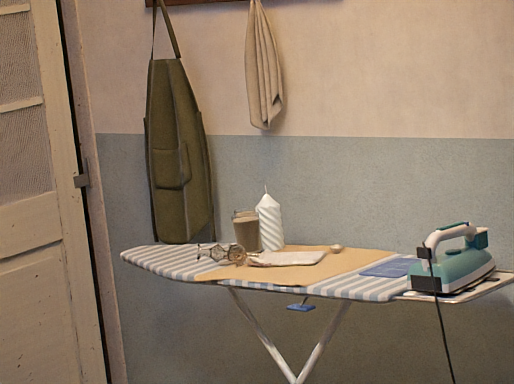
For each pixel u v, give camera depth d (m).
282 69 4.413
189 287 4.880
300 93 4.383
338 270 3.919
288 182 4.487
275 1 4.378
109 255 5.111
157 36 4.748
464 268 3.609
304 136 4.406
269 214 4.227
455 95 4.007
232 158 4.627
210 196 4.629
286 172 4.484
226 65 4.566
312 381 4.584
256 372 4.745
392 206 4.232
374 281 3.763
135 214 4.990
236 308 4.749
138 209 4.975
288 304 4.588
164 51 4.739
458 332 4.160
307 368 4.072
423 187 4.143
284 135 4.460
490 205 4.001
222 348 4.830
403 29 4.082
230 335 4.792
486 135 3.965
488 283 3.658
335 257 4.075
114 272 5.125
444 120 4.049
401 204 4.208
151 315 5.037
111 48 4.907
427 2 4.009
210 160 4.695
